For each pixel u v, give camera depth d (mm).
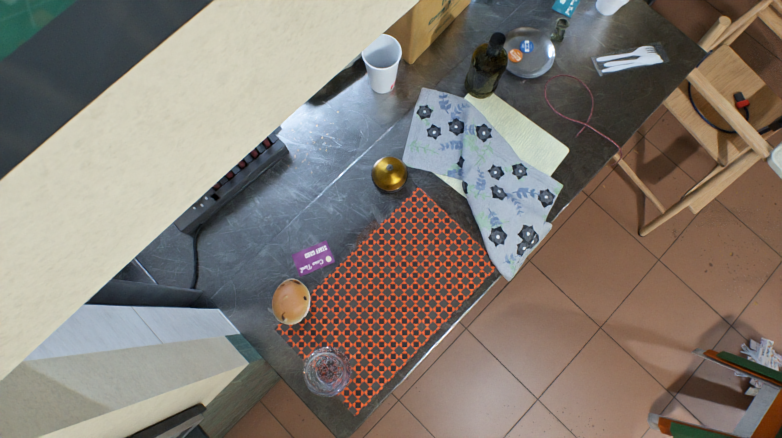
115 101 173
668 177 2099
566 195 1098
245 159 1099
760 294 1988
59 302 243
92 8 106
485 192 1063
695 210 1741
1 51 97
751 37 2250
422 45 1165
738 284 1997
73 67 113
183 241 1110
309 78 272
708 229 2048
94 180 196
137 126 192
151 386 559
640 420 1882
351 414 996
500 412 1890
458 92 1153
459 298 1047
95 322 570
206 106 217
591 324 1963
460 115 1131
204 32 182
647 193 1858
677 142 2134
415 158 1111
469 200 1073
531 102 1147
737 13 2278
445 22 1185
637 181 1868
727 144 1543
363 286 1052
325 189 1103
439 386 1912
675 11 2279
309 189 1136
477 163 1092
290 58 241
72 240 214
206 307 1077
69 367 460
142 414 565
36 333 248
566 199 1096
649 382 1913
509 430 1876
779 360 1901
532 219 1066
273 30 213
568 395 1903
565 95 1151
